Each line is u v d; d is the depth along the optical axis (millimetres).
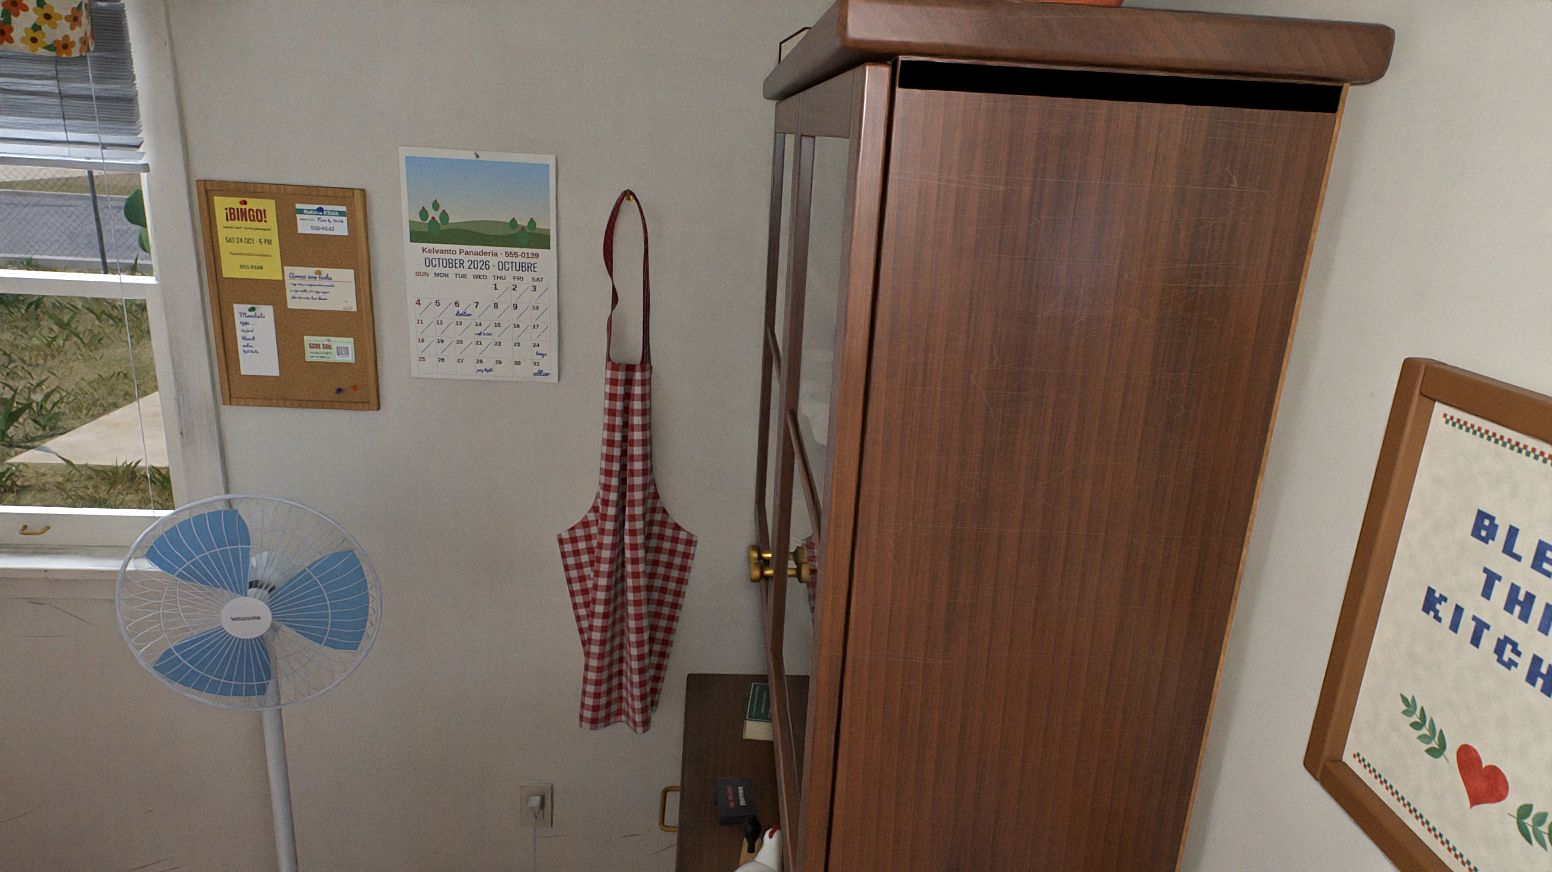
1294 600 678
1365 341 614
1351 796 587
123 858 2177
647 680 2016
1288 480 689
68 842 2157
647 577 2039
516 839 2223
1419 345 568
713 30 1737
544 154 1777
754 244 1854
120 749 2096
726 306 1886
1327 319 653
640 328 1889
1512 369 502
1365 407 612
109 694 2056
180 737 2096
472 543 2002
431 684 2093
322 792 2157
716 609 2079
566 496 1983
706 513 2012
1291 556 683
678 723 2157
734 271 1867
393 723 2116
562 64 1740
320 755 2129
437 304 1844
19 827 2138
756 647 2112
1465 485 524
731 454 1977
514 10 1709
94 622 2006
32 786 2110
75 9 1568
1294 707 674
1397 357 585
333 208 1778
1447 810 529
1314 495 659
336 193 1767
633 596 1960
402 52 1719
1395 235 591
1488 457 509
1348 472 626
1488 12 527
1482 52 530
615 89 1757
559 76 1745
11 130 1687
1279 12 723
